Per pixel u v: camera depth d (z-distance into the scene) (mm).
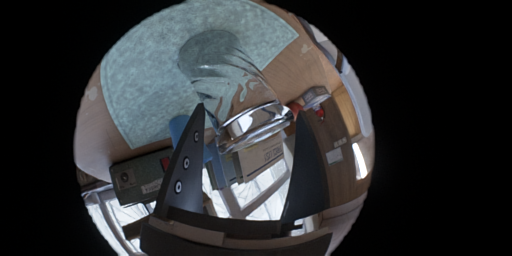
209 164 586
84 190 234
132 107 135
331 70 1489
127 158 290
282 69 202
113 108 107
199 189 95
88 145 112
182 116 225
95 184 352
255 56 144
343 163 1196
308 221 1129
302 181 67
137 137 218
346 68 174
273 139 513
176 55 98
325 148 1474
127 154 268
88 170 165
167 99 166
